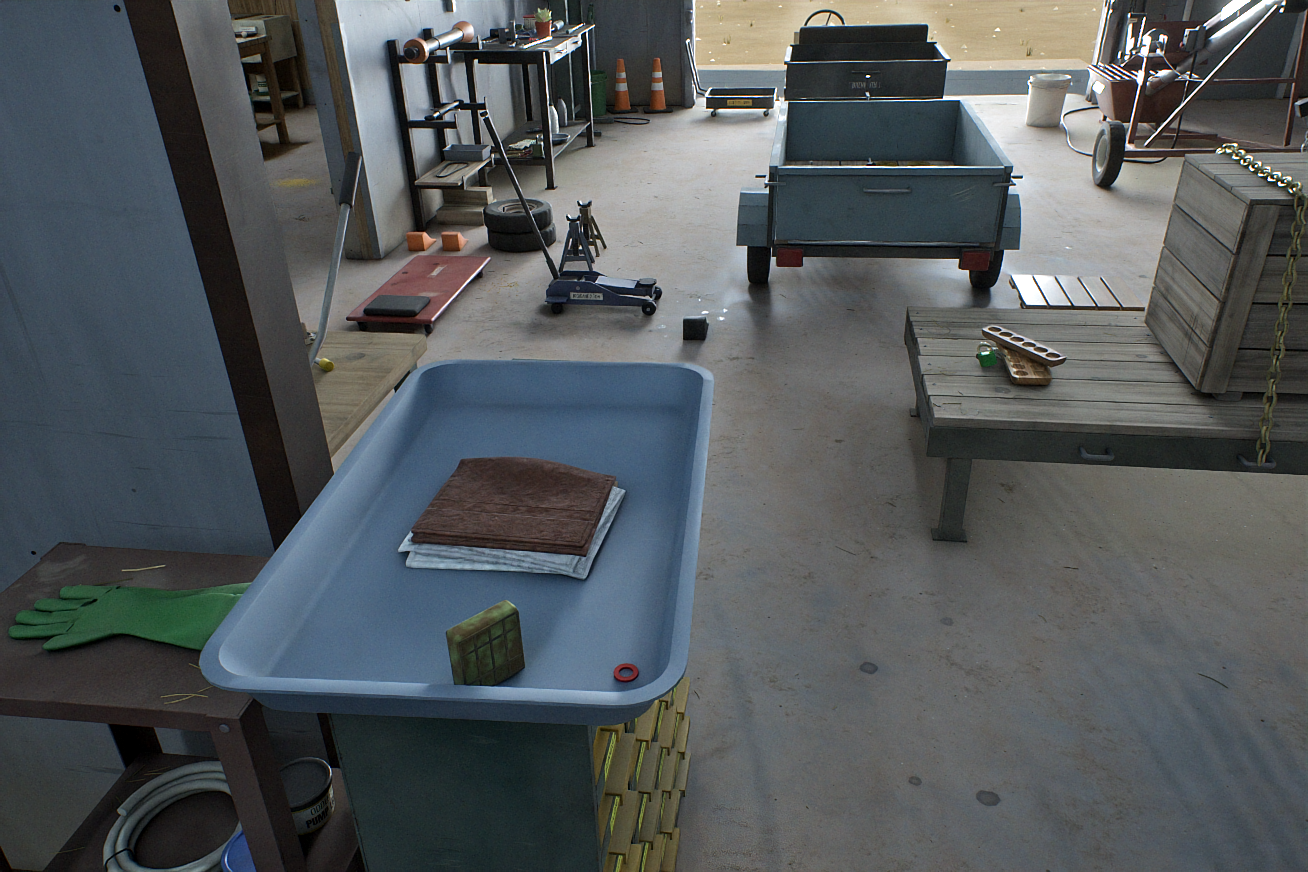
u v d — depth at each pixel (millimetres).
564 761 1090
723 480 3296
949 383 2949
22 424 1432
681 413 1537
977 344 3199
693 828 2061
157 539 1504
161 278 1280
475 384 1585
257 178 1285
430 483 1370
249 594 1057
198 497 1451
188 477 1436
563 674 1020
